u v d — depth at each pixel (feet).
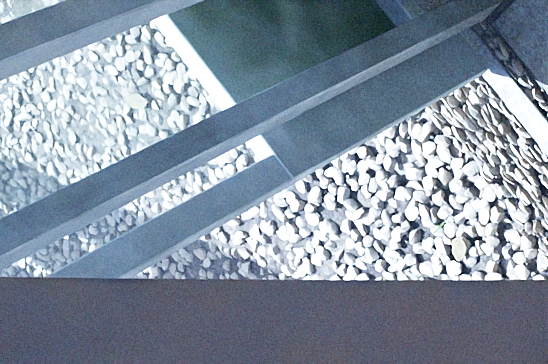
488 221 4.794
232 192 3.538
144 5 2.821
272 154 3.692
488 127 4.611
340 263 5.492
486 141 4.659
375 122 3.997
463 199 4.811
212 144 3.347
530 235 4.667
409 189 5.019
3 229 2.894
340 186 5.325
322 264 5.572
